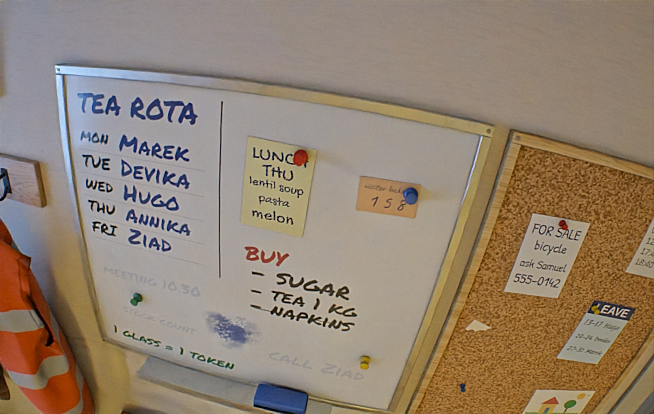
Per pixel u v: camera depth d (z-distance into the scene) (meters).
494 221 0.565
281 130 0.564
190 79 0.545
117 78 0.561
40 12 0.545
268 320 0.727
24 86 0.611
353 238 0.622
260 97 0.548
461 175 0.551
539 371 0.688
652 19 0.414
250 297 0.709
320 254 0.645
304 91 0.530
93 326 0.863
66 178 0.683
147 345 0.829
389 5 0.480
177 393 0.918
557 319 0.629
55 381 0.804
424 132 0.533
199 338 0.784
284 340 0.744
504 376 0.705
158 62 0.559
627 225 0.534
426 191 0.570
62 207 0.716
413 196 0.552
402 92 0.528
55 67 0.586
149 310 0.775
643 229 0.531
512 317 0.641
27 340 0.728
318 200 0.603
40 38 0.566
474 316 0.651
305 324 0.717
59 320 0.885
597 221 0.541
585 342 0.641
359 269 0.646
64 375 0.800
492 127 0.509
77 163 0.646
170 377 0.798
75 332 0.892
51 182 0.694
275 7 0.503
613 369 0.663
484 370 0.704
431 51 0.497
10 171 0.679
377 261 0.634
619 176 0.505
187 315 0.760
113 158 0.629
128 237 0.698
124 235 0.698
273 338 0.747
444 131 0.528
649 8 0.409
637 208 0.519
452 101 0.522
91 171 0.649
